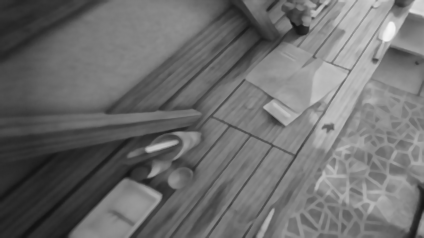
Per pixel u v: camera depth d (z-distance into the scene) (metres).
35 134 0.224
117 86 0.328
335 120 0.546
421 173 1.201
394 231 1.064
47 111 0.262
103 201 0.434
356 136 1.305
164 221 0.435
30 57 0.217
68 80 0.262
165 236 0.423
